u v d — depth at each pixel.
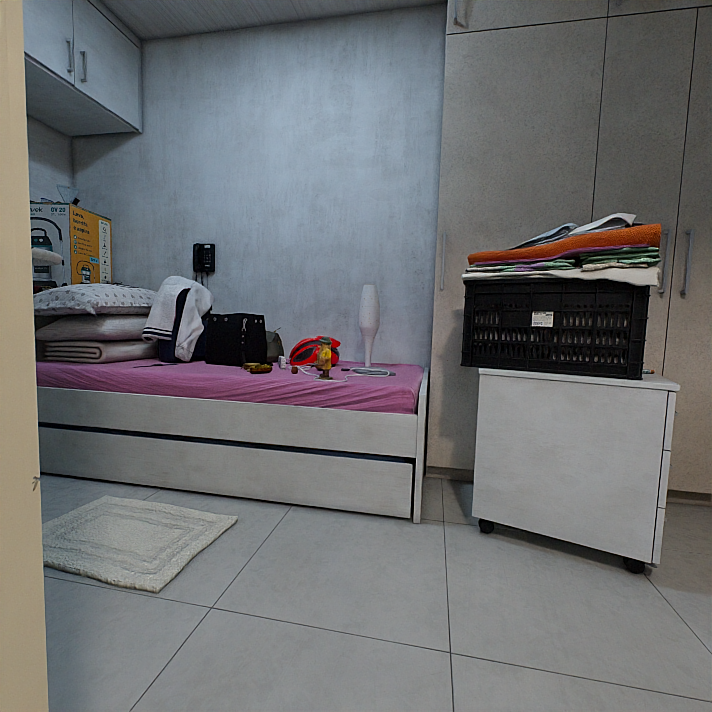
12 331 0.248
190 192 2.572
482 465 1.344
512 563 1.209
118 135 2.645
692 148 1.524
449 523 1.445
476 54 1.650
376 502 1.463
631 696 0.779
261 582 1.084
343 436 1.469
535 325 1.270
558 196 1.629
